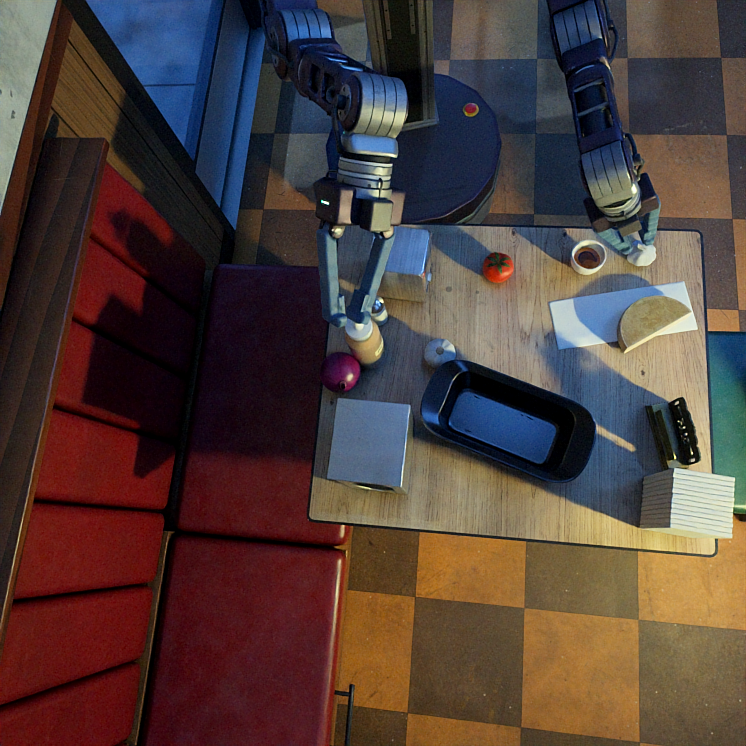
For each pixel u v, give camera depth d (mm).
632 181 859
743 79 2046
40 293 1047
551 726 1648
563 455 1032
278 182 2165
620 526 1051
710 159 1990
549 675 1679
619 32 2148
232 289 1573
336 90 725
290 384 1491
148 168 1517
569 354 1134
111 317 1198
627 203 915
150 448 1355
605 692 1653
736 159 1979
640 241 1133
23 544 958
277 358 1512
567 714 1651
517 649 1705
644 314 1105
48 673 1060
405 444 960
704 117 2029
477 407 1130
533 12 2212
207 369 1527
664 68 2092
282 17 878
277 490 1431
